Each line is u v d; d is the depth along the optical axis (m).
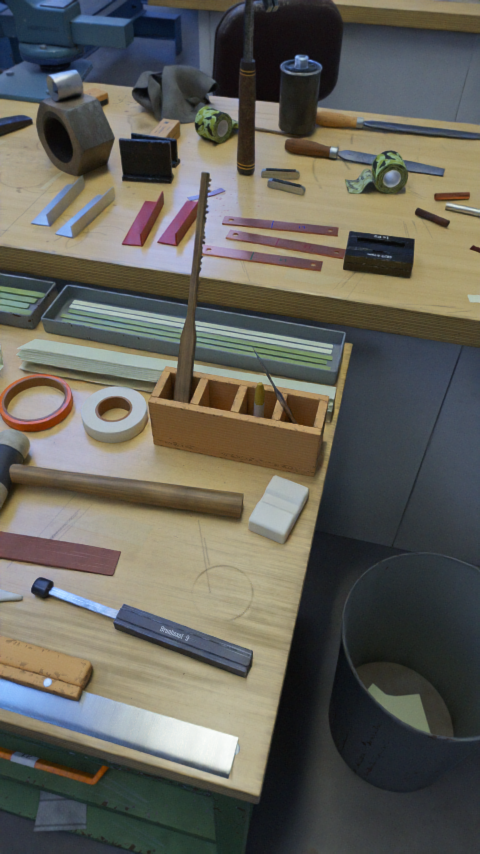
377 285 0.920
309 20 1.795
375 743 1.060
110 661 0.589
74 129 1.070
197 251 0.691
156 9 4.868
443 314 0.875
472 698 1.215
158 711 0.558
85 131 1.084
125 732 0.543
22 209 1.061
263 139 1.260
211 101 1.393
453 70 2.027
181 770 0.526
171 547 0.673
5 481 0.697
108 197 1.065
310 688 1.360
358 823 1.190
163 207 1.070
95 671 0.582
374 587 1.144
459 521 1.252
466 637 1.195
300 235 1.013
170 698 0.566
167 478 0.737
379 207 1.077
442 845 1.167
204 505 0.686
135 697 0.566
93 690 0.570
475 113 2.100
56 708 0.555
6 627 0.610
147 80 1.308
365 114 1.352
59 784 0.838
